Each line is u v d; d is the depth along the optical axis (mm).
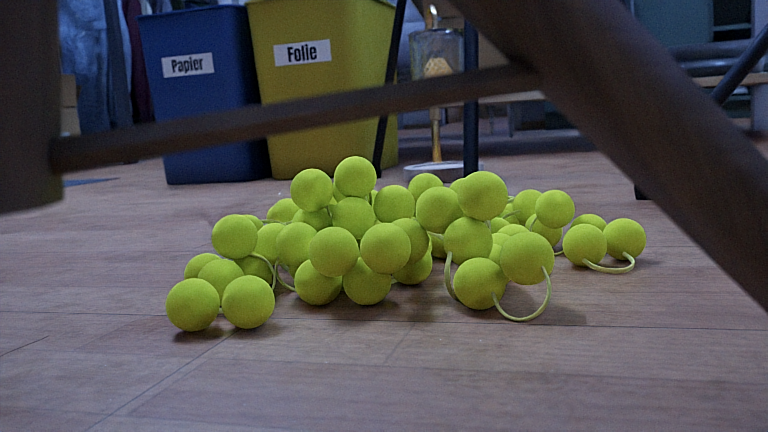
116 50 2599
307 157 1316
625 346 301
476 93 146
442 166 1137
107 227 828
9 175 116
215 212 901
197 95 1360
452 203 394
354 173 440
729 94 692
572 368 281
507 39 145
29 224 916
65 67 2963
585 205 727
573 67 143
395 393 268
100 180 1732
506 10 139
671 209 162
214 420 255
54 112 130
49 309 443
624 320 337
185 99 1370
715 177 152
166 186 1405
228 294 358
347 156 1291
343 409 257
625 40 142
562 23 139
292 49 1280
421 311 378
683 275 414
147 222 848
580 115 152
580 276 429
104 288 493
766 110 1866
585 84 144
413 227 400
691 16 2787
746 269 165
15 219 990
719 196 154
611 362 284
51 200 129
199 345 346
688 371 269
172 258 592
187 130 133
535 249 347
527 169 1200
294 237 413
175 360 326
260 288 360
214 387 288
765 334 304
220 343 347
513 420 238
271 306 364
